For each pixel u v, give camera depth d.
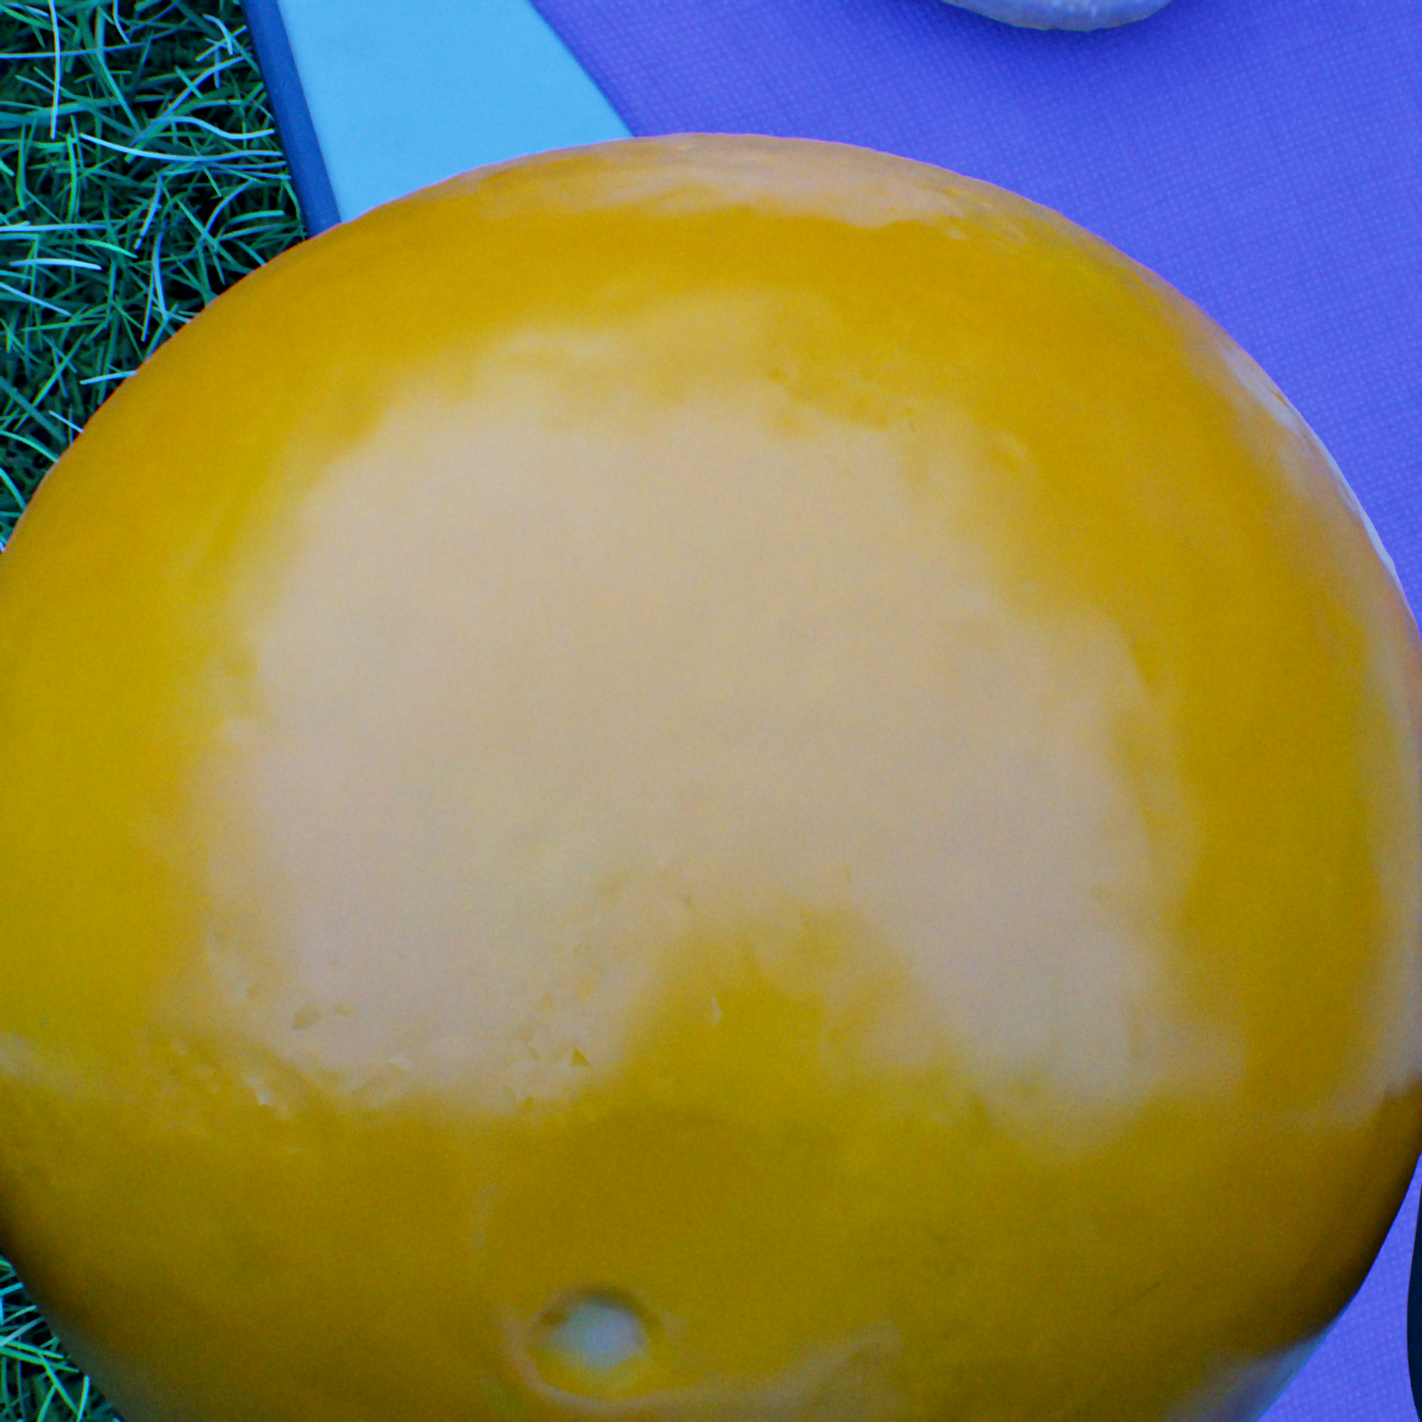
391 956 0.131
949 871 0.132
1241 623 0.140
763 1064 0.131
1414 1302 0.174
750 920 0.130
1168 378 0.145
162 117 1.076
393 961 0.131
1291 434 0.152
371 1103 0.132
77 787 0.138
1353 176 0.421
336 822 0.132
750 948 0.130
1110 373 0.143
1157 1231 0.138
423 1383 0.137
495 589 0.132
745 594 0.132
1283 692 0.141
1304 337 0.419
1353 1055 0.144
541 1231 0.133
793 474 0.134
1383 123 0.422
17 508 1.080
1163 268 0.417
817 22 0.413
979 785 0.132
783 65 0.412
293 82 0.406
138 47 1.093
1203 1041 0.137
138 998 0.136
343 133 0.405
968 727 0.132
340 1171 0.134
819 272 0.141
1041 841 0.133
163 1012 0.135
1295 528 0.146
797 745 0.131
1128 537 0.138
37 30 1.083
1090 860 0.134
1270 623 0.142
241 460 0.139
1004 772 0.133
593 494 0.133
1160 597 0.138
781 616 0.132
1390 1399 0.413
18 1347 1.050
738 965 0.130
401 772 0.131
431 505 0.134
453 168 0.407
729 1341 0.135
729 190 0.146
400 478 0.135
